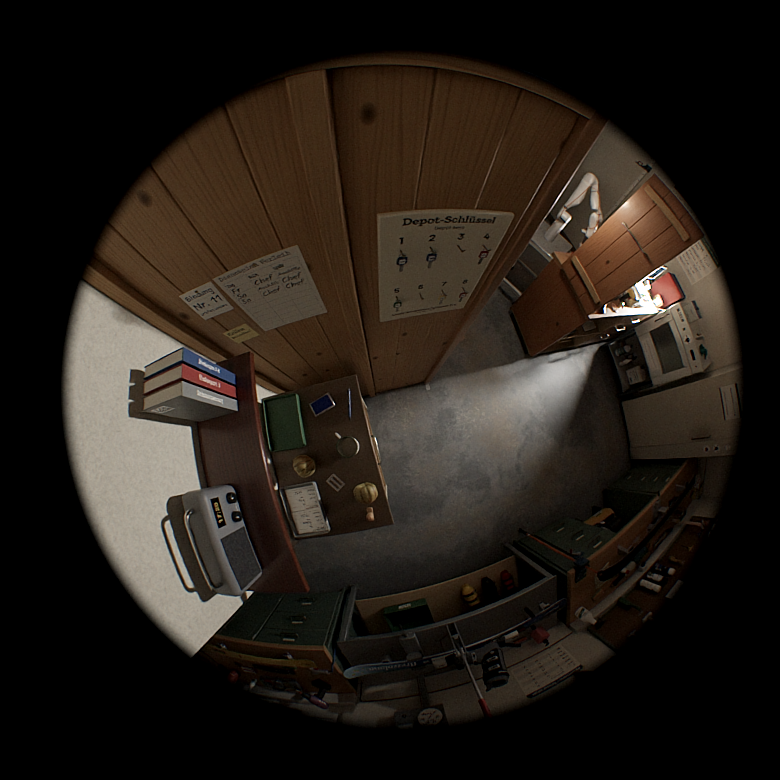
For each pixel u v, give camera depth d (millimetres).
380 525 958
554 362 2237
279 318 639
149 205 153
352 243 452
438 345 1264
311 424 1027
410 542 1809
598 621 781
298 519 926
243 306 521
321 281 548
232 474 508
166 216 192
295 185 269
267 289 500
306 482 973
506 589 1478
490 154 268
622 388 2100
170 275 306
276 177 240
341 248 430
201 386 404
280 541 484
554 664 634
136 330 316
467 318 950
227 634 798
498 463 1994
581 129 166
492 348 2207
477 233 474
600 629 702
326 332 818
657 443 1617
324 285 567
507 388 2138
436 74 122
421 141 240
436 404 2063
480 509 1902
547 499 1947
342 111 165
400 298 706
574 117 153
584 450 2070
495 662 659
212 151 145
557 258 1378
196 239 272
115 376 250
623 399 2239
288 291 539
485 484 1950
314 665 726
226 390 501
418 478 1930
